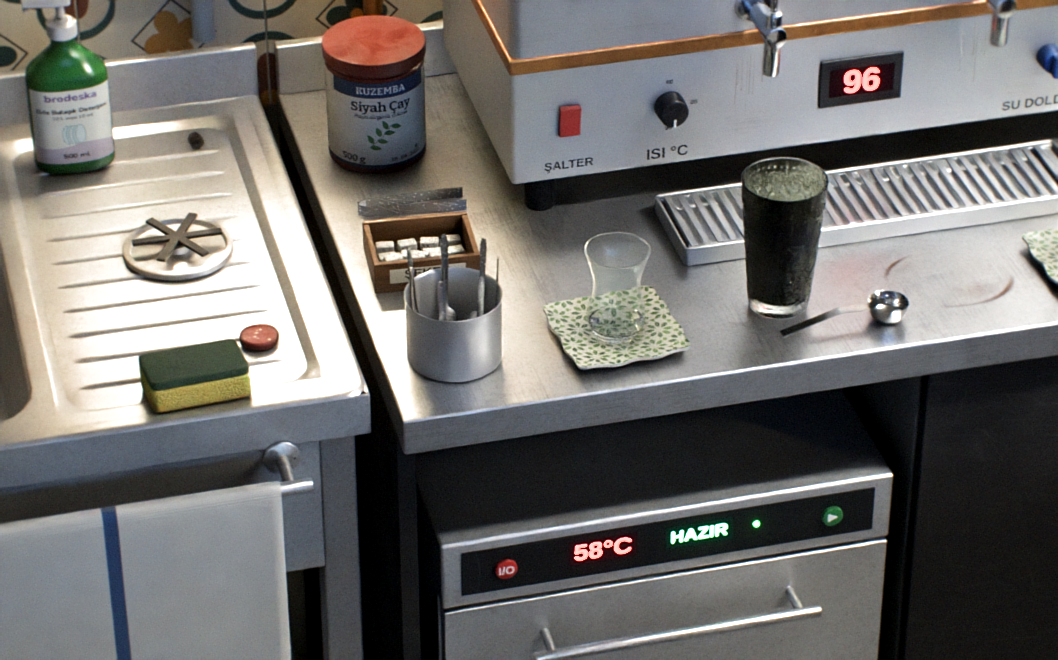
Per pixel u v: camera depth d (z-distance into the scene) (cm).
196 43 326.9
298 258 303.4
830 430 309.9
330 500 292.4
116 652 284.8
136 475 282.9
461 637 300.9
